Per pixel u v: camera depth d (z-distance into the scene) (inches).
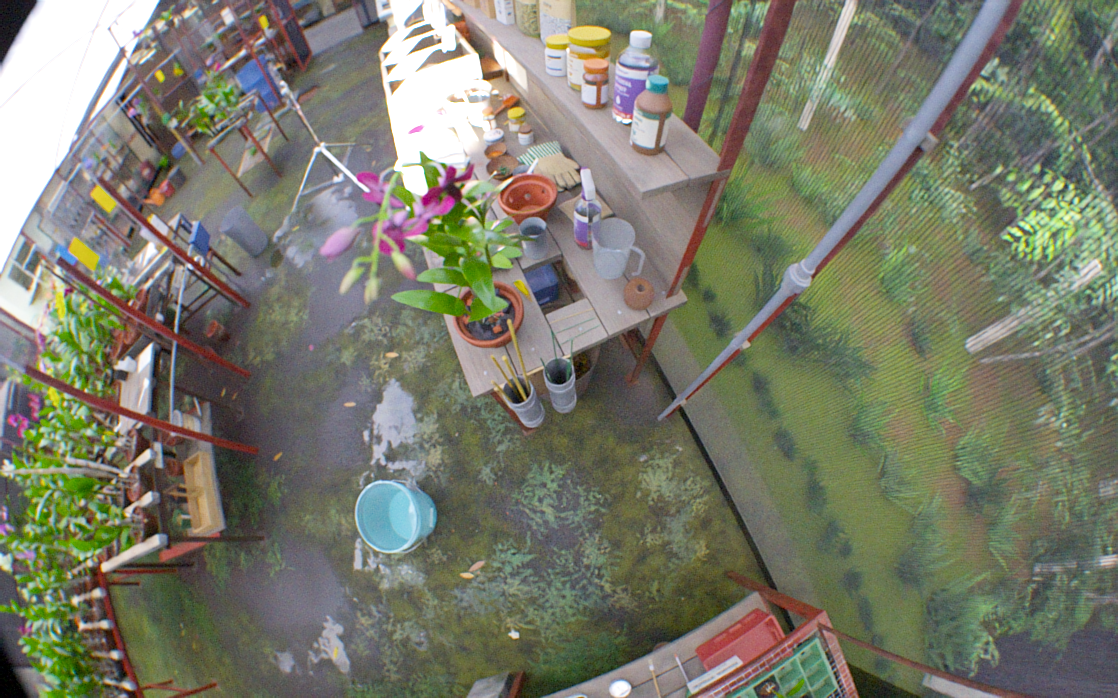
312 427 66.83
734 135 19.47
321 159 99.24
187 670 36.36
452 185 14.89
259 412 67.34
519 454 66.47
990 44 4.43
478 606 56.06
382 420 68.03
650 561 59.67
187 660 37.97
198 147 121.54
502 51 50.35
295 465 63.57
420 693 47.80
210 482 47.40
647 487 64.49
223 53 100.01
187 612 44.59
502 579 58.14
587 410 69.57
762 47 13.29
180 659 37.16
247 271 82.33
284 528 58.11
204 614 45.70
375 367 72.02
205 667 39.11
